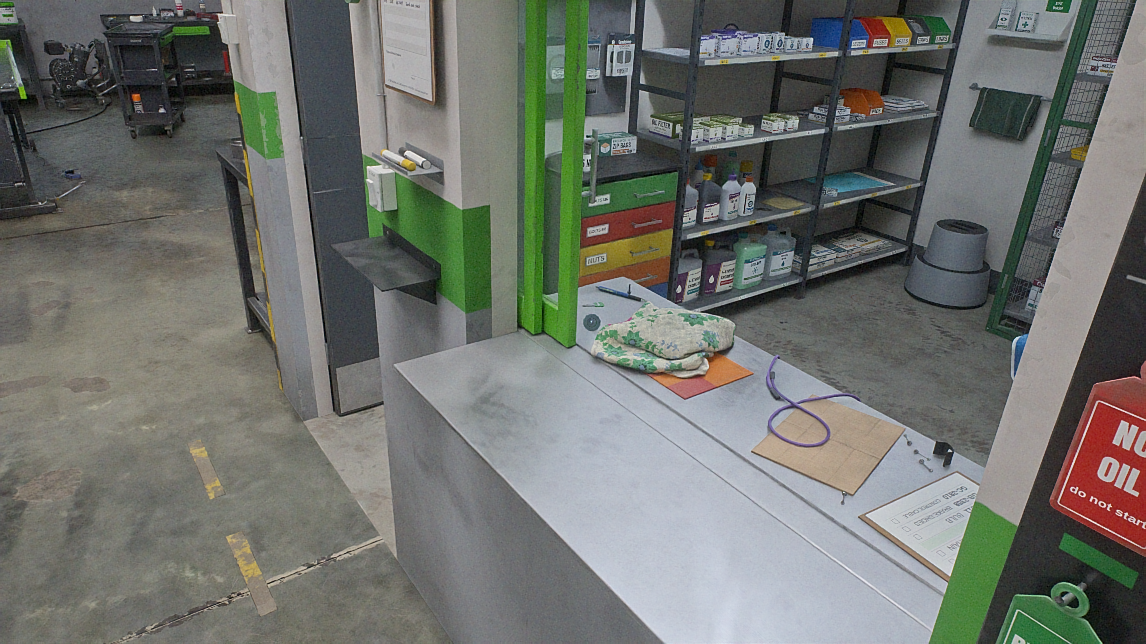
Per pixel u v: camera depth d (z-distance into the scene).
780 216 3.861
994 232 4.274
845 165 4.668
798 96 4.197
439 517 1.937
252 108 2.557
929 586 0.990
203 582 2.241
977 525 0.708
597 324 1.623
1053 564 0.654
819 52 3.575
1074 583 0.643
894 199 4.731
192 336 3.619
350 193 2.717
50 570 2.266
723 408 1.366
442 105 1.408
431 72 1.357
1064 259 0.596
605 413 1.340
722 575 0.999
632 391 1.409
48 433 2.885
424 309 1.705
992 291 4.358
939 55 4.304
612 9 3.300
